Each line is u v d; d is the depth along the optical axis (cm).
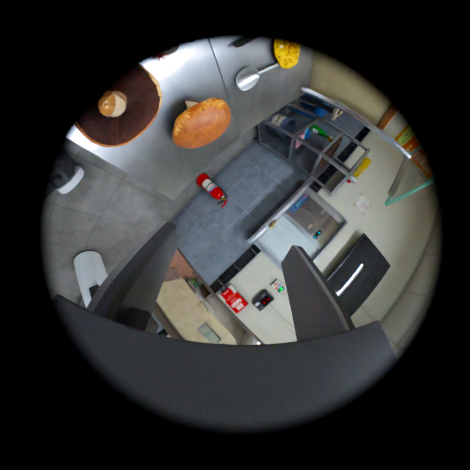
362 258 106.9
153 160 20.9
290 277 8.1
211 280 142.3
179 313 182.3
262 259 135.7
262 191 145.1
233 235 144.5
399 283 97.5
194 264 148.9
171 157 23.3
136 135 12.8
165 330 145.1
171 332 146.5
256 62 15.4
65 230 59.9
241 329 441.1
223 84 17.0
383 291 102.0
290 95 28.2
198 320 200.7
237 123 27.3
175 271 262.5
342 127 135.6
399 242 104.1
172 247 7.3
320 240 445.6
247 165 153.6
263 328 124.7
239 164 156.0
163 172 24.6
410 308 71.9
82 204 63.8
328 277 112.4
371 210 117.4
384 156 118.6
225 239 145.7
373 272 101.9
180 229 159.2
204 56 10.8
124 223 108.9
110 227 97.8
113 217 94.6
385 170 116.9
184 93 14.8
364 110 22.4
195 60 10.8
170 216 156.2
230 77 16.3
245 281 135.9
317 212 388.7
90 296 68.4
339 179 129.8
